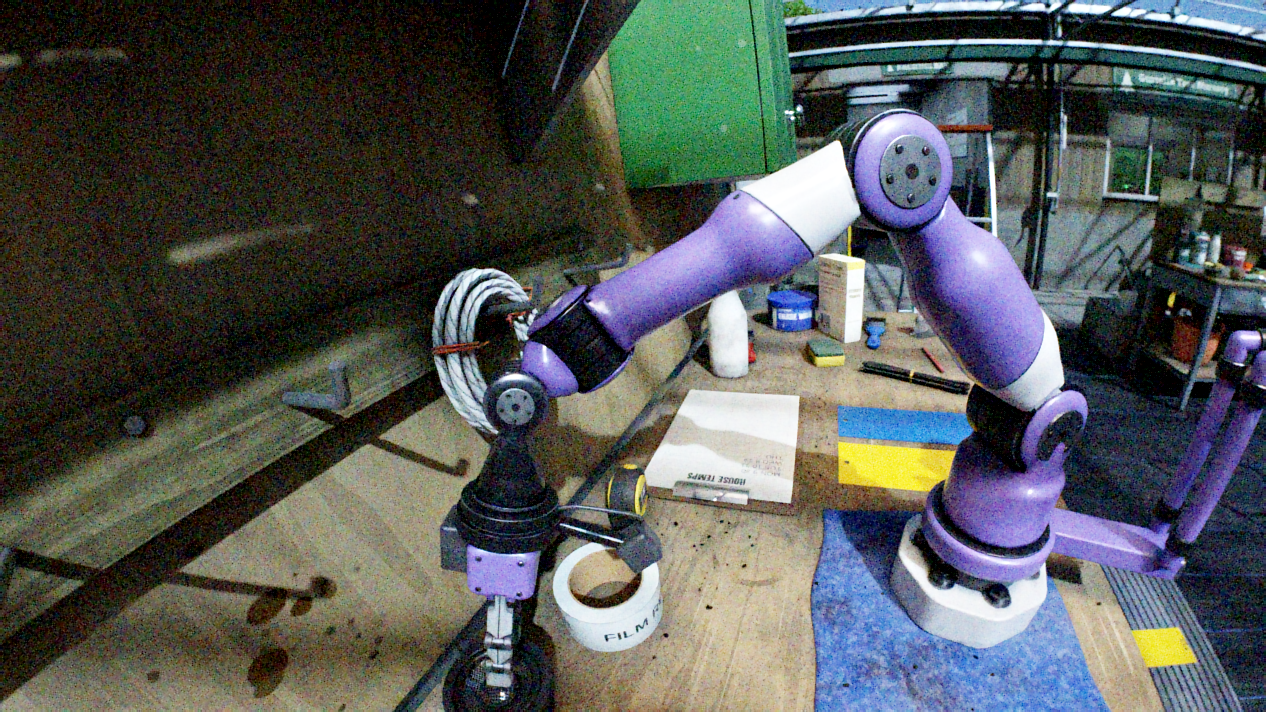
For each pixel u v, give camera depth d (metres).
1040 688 0.225
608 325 0.225
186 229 0.166
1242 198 1.230
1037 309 0.204
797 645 0.330
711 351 0.874
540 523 0.242
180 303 0.168
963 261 0.198
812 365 0.872
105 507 0.121
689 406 0.772
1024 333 0.203
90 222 0.122
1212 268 1.259
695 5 0.487
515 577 0.238
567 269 0.466
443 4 0.297
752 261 0.205
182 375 0.157
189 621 0.162
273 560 0.214
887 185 0.180
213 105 0.166
